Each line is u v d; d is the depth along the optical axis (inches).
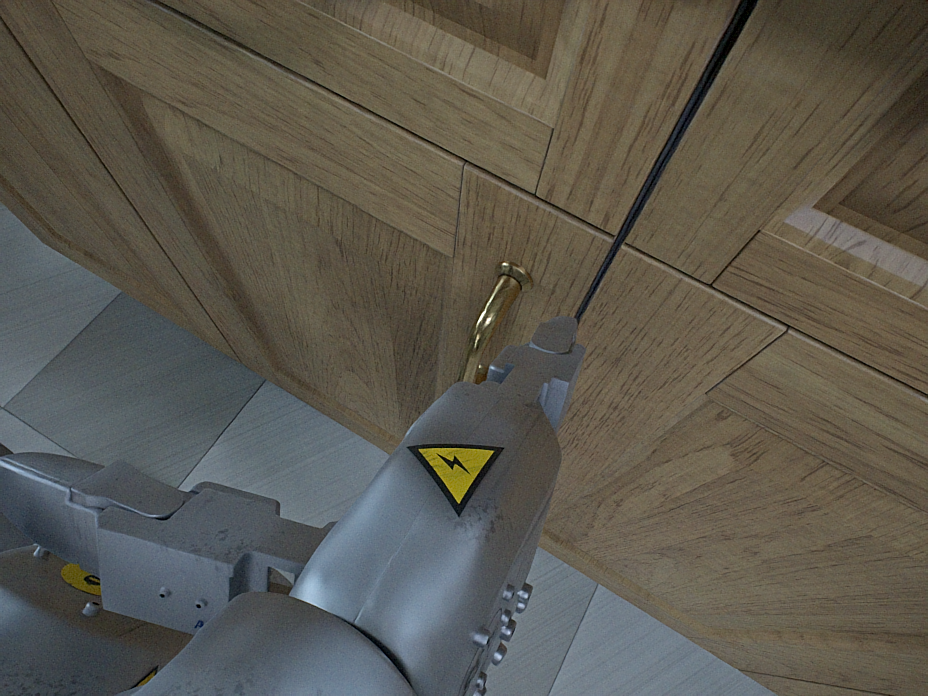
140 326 38.68
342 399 27.61
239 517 5.69
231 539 5.43
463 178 9.82
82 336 38.10
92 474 5.92
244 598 4.33
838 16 5.28
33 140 20.96
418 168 10.25
